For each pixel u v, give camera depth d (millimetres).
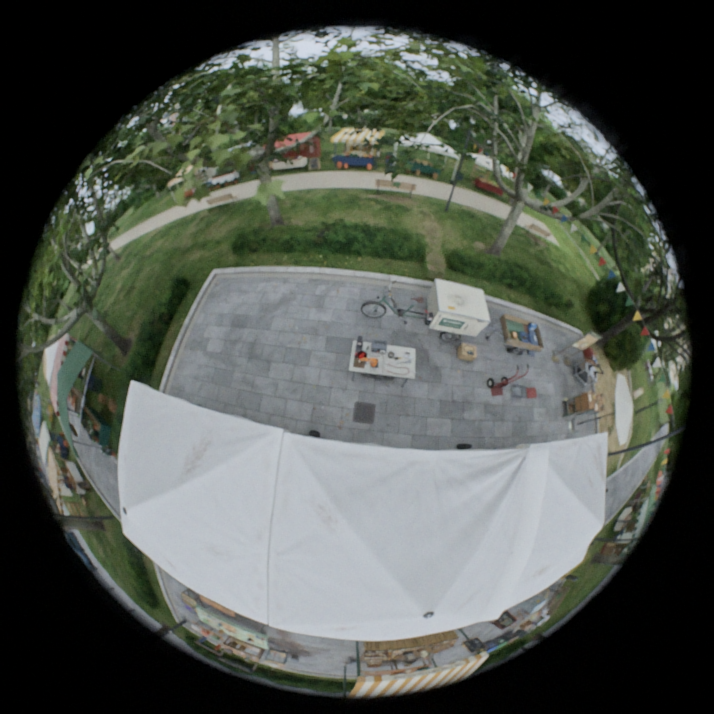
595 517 823
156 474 1399
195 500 1441
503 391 4471
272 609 1122
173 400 2123
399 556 1242
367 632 917
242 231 5238
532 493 1677
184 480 1475
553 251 7153
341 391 4456
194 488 1487
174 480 1434
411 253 5443
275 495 1832
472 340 4990
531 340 4301
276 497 1820
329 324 5067
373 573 1159
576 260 7121
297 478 1839
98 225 625
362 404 4356
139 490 1131
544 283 4862
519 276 5016
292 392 4425
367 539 1378
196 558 1129
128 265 6749
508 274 5173
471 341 4977
